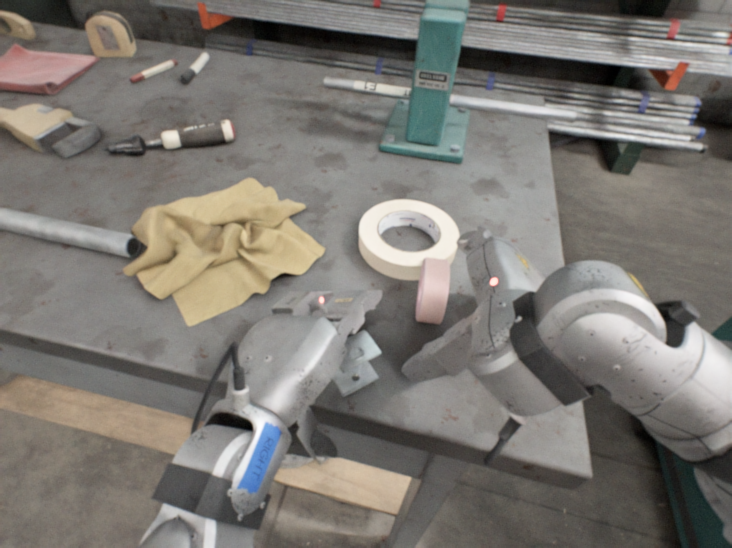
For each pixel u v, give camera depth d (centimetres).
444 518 110.7
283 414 28.7
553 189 63.6
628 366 20.5
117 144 62.8
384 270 49.5
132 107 75.5
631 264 180.1
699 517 96.7
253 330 34.4
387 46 286.9
